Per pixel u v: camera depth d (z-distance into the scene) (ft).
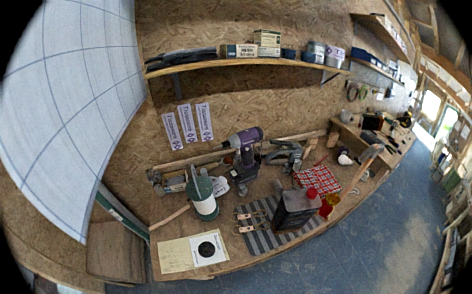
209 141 2.490
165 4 0.933
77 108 0.371
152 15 0.970
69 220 0.236
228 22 1.362
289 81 2.219
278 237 1.486
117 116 0.805
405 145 2.320
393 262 2.042
